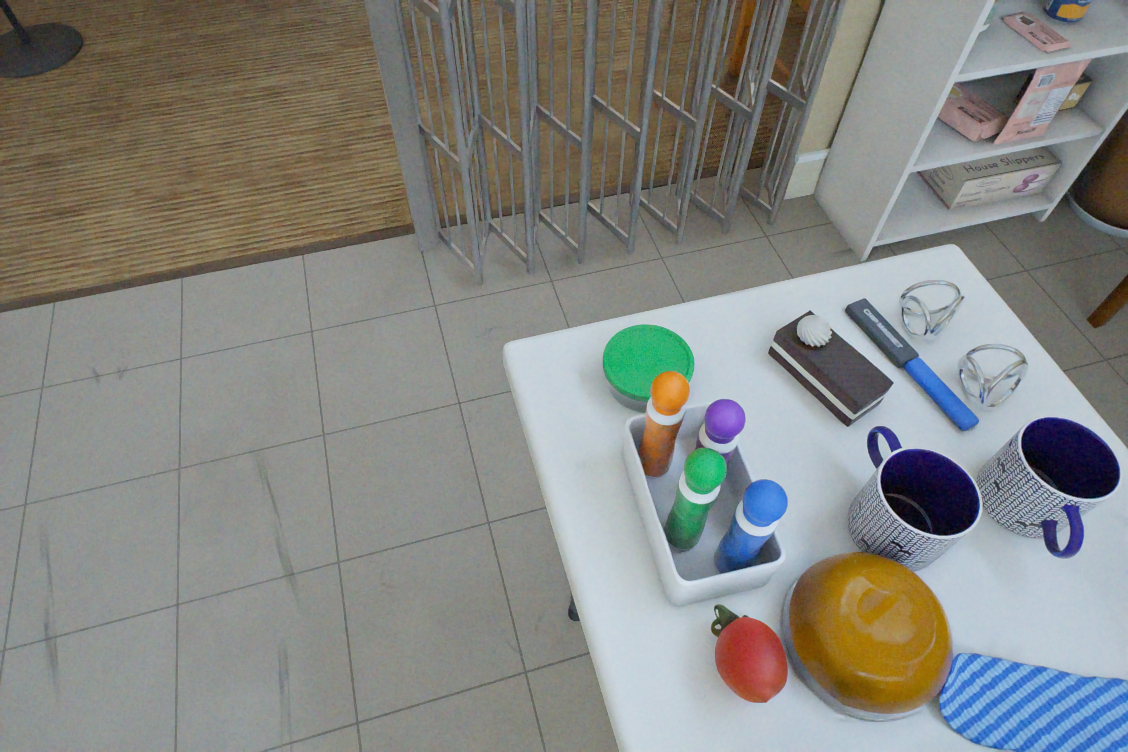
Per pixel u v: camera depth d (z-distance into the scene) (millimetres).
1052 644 634
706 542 680
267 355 1723
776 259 1922
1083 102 1809
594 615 644
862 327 830
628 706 601
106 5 2613
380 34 1408
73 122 2224
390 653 1335
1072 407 776
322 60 2429
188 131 2205
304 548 1449
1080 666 623
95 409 1631
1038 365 808
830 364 754
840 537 688
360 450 1578
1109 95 1741
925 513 695
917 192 1979
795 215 2020
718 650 588
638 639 632
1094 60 1758
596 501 707
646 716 597
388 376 1692
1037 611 650
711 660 623
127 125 2218
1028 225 2007
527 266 1821
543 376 792
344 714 1275
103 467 1548
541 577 1420
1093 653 630
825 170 1979
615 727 602
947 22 1454
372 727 1264
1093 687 609
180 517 1484
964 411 755
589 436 749
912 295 805
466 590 1404
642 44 2505
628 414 765
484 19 1402
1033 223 2012
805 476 725
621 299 1836
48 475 1536
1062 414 771
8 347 1728
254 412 1631
